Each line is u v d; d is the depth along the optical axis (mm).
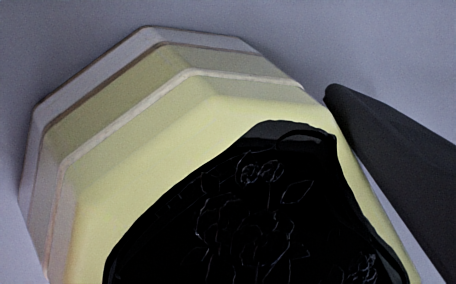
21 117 129
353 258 121
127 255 106
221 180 106
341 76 148
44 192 117
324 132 110
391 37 149
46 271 115
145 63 119
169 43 121
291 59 143
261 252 113
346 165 114
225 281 113
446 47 155
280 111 107
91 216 103
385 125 115
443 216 98
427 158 114
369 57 149
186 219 107
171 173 103
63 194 109
